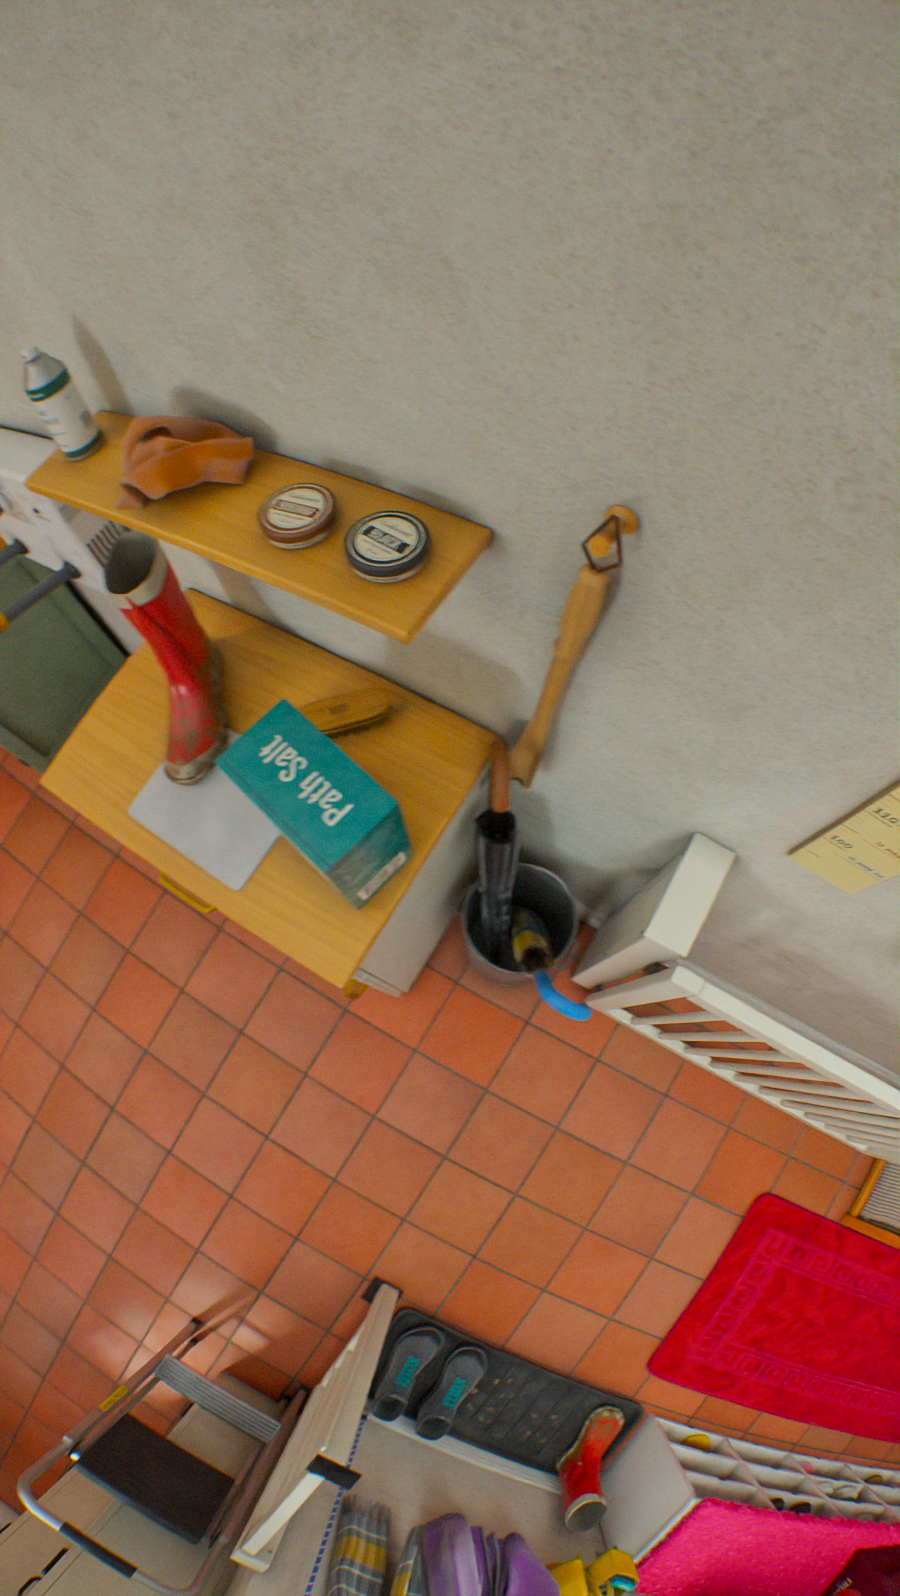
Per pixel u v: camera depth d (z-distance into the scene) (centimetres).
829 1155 152.7
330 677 103.1
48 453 76.1
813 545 40.6
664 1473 106.7
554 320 34.3
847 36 9.0
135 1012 164.2
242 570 58.6
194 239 36.2
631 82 16.4
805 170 17.4
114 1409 91.3
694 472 40.8
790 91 13.5
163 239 36.8
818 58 10.9
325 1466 67.5
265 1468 95.2
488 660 82.0
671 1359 137.2
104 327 50.4
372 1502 92.5
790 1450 126.0
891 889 75.4
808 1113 144.1
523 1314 143.0
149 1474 77.2
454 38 16.1
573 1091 159.3
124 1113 156.6
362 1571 66.3
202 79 20.3
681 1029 163.2
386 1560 71.8
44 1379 131.1
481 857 115.6
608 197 24.1
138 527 60.4
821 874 80.9
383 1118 157.6
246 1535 65.9
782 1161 152.8
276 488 60.1
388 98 21.1
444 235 30.7
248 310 43.1
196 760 94.0
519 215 27.4
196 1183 151.9
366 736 100.2
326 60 18.6
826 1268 142.9
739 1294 142.1
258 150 26.6
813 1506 96.5
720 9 10.3
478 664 84.2
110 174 29.7
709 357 31.6
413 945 134.5
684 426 37.6
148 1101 157.7
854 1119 112.6
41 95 20.2
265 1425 111.8
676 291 28.3
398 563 54.4
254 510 59.3
